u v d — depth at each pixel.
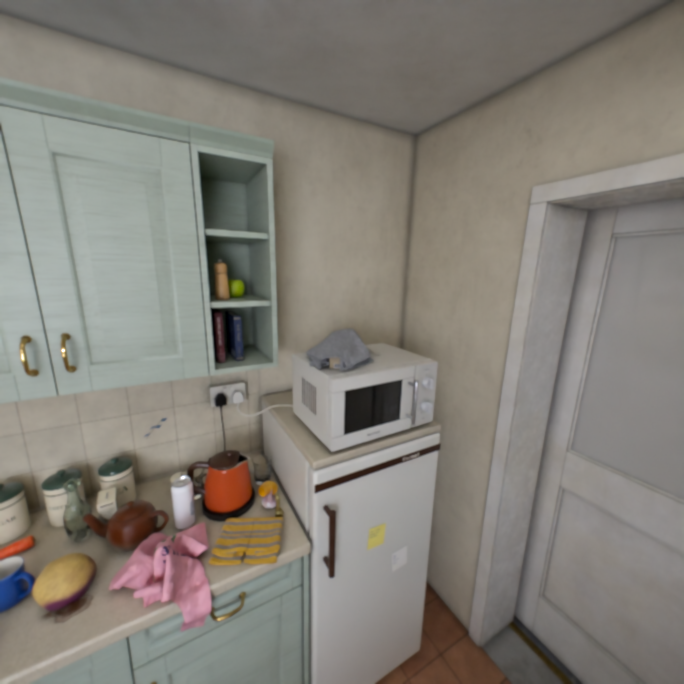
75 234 0.835
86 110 0.784
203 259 0.983
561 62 1.039
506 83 1.160
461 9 0.841
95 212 0.840
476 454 1.471
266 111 1.263
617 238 1.184
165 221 0.920
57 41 0.961
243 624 1.019
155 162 0.877
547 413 1.405
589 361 1.296
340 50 0.997
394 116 1.409
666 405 1.113
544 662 1.516
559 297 1.254
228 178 1.190
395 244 1.693
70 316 0.859
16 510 1.042
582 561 1.395
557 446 1.421
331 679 1.226
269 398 1.452
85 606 0.847
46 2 0.857
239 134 0.939
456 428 1.560
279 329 1.479
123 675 0.863
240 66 1.086
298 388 1.209
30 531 1.079
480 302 1.374
